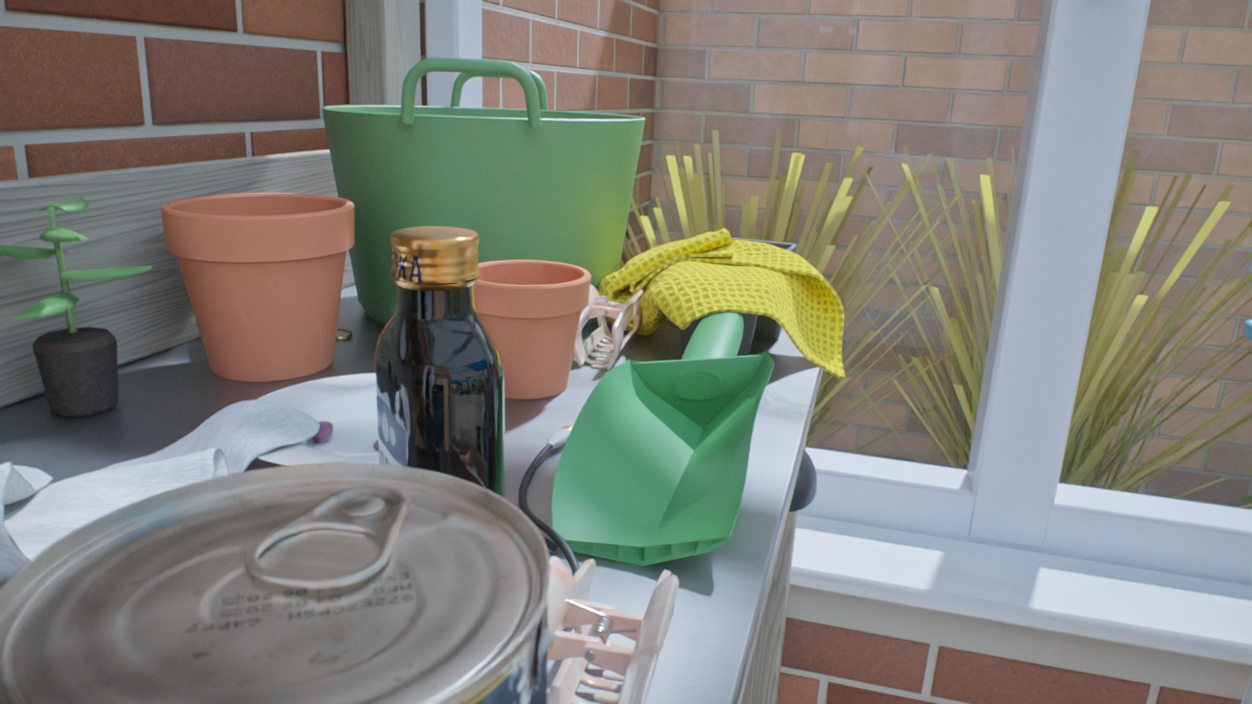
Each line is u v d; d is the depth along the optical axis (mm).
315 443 463
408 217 645
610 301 705
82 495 380
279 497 174
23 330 509
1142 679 895
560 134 631
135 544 154
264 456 415
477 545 159
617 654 249
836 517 1060
